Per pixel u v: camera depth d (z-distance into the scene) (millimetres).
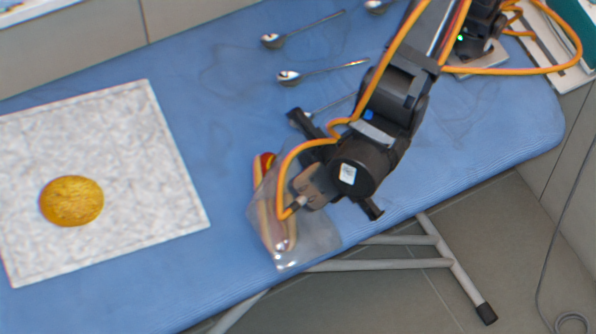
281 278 1446
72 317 1353
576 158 2336
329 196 1287
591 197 2363
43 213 1372
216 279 1413
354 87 1575
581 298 2524
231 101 1521
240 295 1419
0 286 1348
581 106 2214
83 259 1381
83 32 1609
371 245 2456
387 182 1525
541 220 2582
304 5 1610
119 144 1453
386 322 2391
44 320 1344
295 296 2368
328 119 1545
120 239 1402
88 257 1383
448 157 1563
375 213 1380
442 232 2510
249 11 1585
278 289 2366
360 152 1234
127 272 1391
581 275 2548
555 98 1644
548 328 2474
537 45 1695
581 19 1647
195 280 1406
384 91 1224
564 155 2376
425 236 2415
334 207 1492
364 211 1388
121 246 1398
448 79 1617
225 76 1535
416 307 2422
